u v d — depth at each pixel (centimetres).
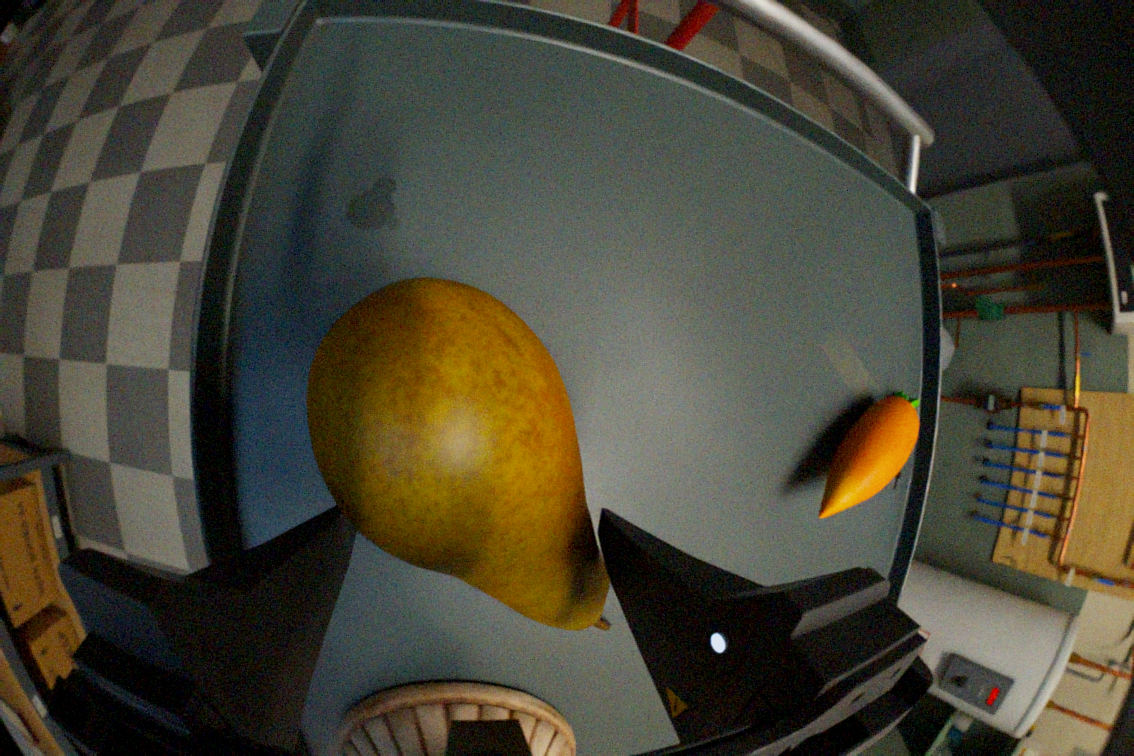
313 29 10.7
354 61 11.8
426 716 12.1
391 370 6.8
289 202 11.6
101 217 53.4
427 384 6.9
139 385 64.6
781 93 135.1
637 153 16.2
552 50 14.7
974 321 118.6
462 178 13.8
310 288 12.1
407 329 7.2
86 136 43.0
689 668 7.2
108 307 58.3
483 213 14.2
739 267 18.2
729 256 18.0
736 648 6.1
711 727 6.2
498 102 14.1
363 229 12.7
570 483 9.5
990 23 69.7
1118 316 44.3
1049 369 83.8
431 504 7.0
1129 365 48.2
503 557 8.5
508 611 14.9
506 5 12.2
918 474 24.8
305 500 12.2
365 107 12.2
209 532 9.5
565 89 15.0
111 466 59.3
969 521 112.1
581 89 15.2
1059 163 74.0
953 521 119.9
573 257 15.4
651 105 16.4
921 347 25.2
